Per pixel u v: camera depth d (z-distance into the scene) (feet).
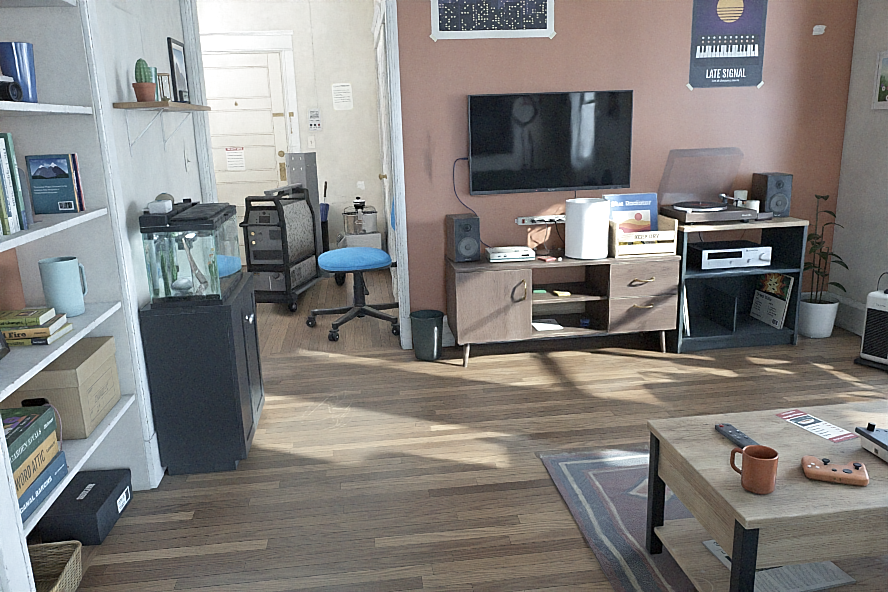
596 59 13.213
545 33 12.984
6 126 7.698
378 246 21.582
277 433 10.407
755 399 11.043
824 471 5.751
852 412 7.050
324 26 21.566
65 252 8.090
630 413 10.683
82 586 7.042
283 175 22.488
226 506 8.442
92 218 7.571
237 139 22.068
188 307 8.678
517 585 6.832
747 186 14.175
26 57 7.071
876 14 13.096
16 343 6.622
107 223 8.068
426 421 10.647
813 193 14.381
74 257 7.744
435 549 7.452
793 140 14.058
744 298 14.618
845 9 13.549
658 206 14.052
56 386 7.167
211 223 8.487
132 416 8.649
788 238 13.450
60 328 6.928
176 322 8.712
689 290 14.427
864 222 13.737
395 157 13.140
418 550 7.445
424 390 11.881
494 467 9.167
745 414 7.089
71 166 7.460
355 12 21.576
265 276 17.094
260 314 17.079
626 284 12.800
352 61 21.906
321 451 9.784
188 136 12.158
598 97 13.152
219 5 21.076
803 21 13.508
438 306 14.005
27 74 7.106
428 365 13.095
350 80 22.034
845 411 7.079
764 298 14.112
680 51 13.365
